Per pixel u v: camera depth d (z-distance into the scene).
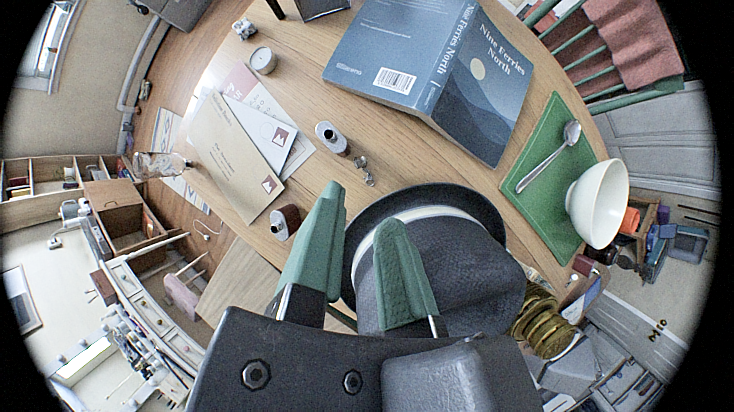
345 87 0.180
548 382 0.417
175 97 0.917
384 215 0.216
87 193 0.499
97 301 0.389
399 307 0.069
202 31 0.790
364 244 0.205
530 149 0.176
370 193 0.213
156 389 0.326
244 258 0.317
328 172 0.212
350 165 0.208
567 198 0.179
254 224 0.236
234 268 0.326
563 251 0.199
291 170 0.214
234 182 0.220
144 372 0.362
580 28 0.138
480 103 0.165
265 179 0.213
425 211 0.191
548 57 0.145
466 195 0.195
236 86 0.194
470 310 0.127
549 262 0.211
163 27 0.706
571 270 0.211
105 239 0.537
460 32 0.130
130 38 0.521
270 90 0.195
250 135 0.203
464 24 0.127
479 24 0.130
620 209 0.117
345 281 0.239
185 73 0.872
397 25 0.151
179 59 0.846
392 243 0.100
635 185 0.497
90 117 0.545
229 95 0.198
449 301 0.100
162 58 0.843
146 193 1.134
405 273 0.075
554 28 0.181
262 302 0.340
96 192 0.576
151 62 0.851
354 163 0.202
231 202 0.229
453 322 0.130
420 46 0.147
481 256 0.114
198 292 1.121
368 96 0.179
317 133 0.159
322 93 0.192
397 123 0.193
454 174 0.200
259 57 0.168
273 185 0.212
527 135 0.178
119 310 0.450
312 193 0.222
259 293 0.334
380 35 0.157
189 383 0.487
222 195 0.232
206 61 0.848
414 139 0.195
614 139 0.555
